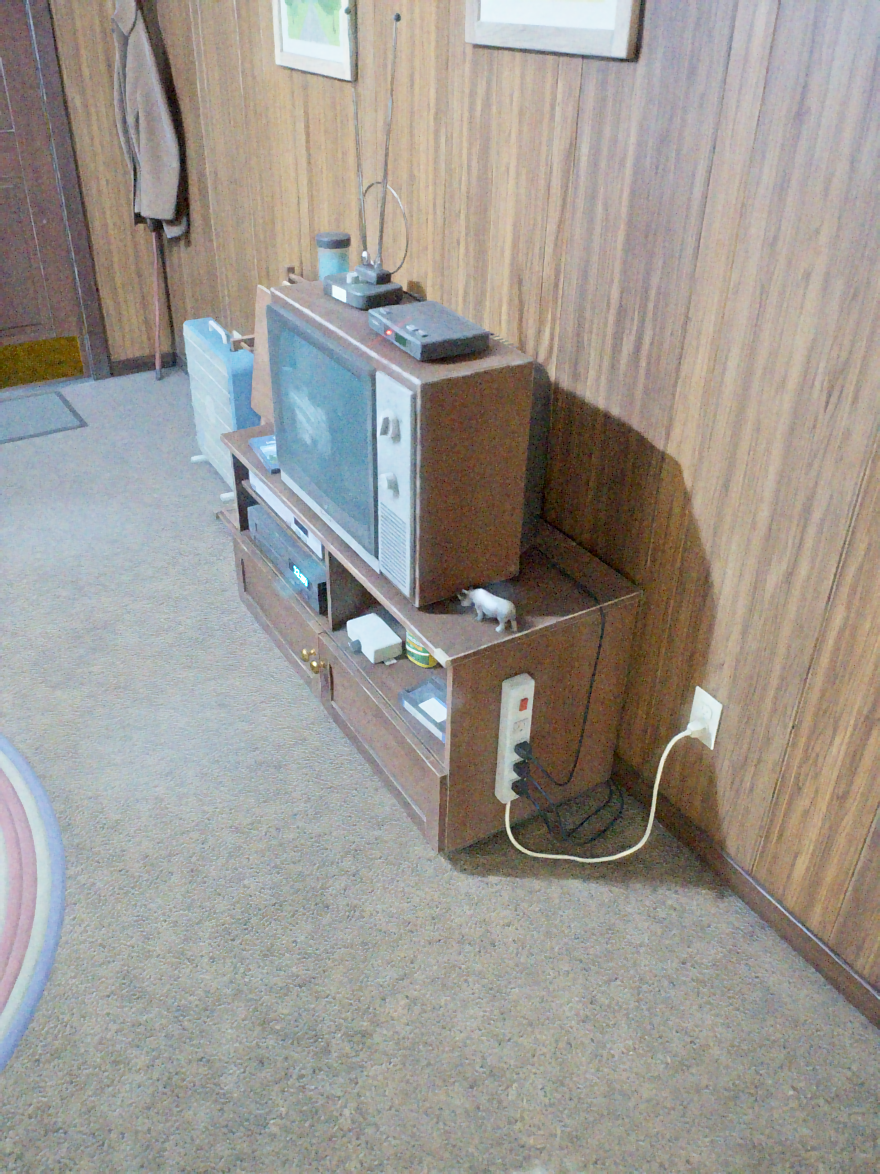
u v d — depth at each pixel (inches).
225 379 124.26
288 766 90.44
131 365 172.78
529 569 78.24
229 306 145.77
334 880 79.39
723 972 72.73
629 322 72.03
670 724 80.79
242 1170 60.37
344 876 79.75
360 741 87.74
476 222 85.34
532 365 66.97
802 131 55.49
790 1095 64.91
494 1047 67.44
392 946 74.19
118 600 113.10
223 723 95.35
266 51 111.92
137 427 154.25
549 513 87.73
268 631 103.38
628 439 75.67
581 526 84.07
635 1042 67.92
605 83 67.64
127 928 75.18
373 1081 65.27
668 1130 62.84
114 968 72.21
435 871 80.33
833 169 54.47
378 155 96.64
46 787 87.69
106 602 112.72
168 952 73.43
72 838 82.71
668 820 83.88
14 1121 62.67
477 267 87.06
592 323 75.65
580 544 84.91
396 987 71.25
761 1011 70.08
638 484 76.09
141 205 146.74
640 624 80.65
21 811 84.88
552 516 87.45
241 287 139.30
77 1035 67.71
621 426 75.97
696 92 61.15
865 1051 67.62
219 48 123.21
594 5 65.86
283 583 97.24
